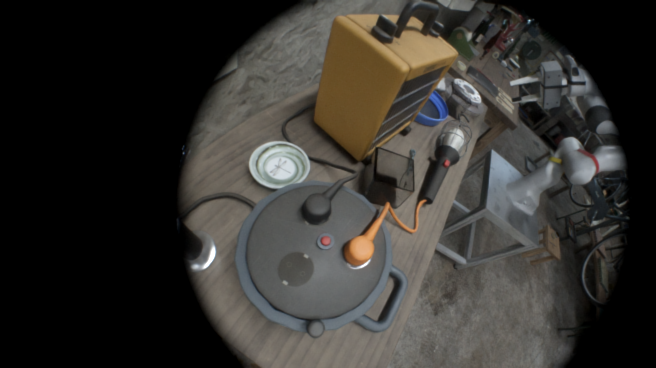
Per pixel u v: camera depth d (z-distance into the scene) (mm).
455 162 506
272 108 378
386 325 287
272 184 306
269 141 347
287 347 237
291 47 317
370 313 306
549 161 859
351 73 271
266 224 226
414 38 297
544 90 548
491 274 1619
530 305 1684
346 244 251
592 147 3521
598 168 707
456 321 1292
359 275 252
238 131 325
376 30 231
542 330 1626
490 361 1269
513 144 3008
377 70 250
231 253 251
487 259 1213
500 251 1143
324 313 216
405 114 419
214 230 251
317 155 382
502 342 1381
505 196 999
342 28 231
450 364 1142
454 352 1189
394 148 489
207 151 285
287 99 404
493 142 2684
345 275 245
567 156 777
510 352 1374
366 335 289
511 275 1728
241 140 322
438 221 453
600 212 1604
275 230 229
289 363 229
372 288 255
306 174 331
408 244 391
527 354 1436
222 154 297
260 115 359
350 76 275
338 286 235
